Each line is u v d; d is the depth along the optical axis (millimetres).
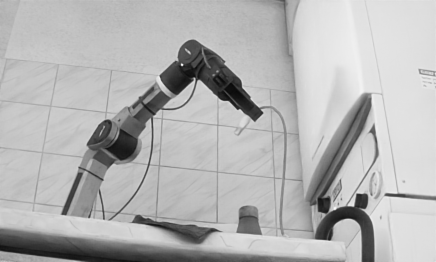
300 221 1828
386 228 1249
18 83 1927
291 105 2052
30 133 1839
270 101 2048
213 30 2178
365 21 1560
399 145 1365
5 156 1783
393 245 1216
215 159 1896
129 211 1758
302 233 1808
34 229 1072
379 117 1398
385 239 1246
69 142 1844
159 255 1126
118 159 1572
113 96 1958
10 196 1719
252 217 1552
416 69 1500
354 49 1508
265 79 2097
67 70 1984
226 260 1137
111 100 1949
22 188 1739
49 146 1826
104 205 1755
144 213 1762
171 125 1936
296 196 1871
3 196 1715
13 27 2047
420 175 1331
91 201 1542
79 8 2137
